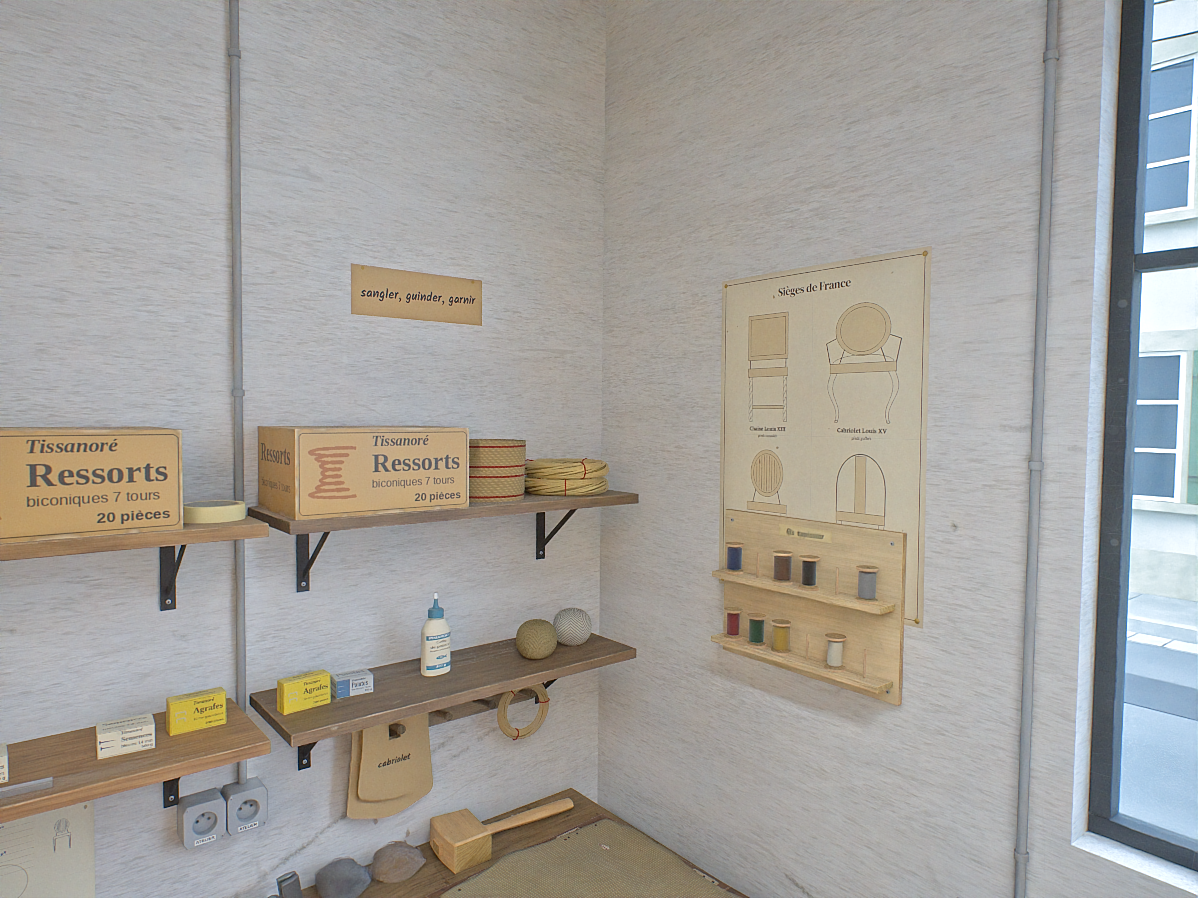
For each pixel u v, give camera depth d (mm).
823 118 1452
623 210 1889
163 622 1359
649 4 1804
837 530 1430
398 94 1591
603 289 1954
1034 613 1171
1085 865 1138
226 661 1427
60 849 1276
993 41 1214
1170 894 1059
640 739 1883
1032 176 1174
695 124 1701
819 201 1463
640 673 1878
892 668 1351
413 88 1611
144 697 1345
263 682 1471
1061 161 1143
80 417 1269
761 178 1566
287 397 1476
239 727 1298
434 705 1434
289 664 1500
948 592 1288
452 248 1684
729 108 1626
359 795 1533
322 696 1399
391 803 1595
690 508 1738
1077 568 1138
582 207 1903
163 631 1359
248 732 1278
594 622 1985
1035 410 1159
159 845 1370
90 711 1295
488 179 1733
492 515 1496
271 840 1493
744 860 1639
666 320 1784
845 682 1366
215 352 1393
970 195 1246
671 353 1773
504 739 1825
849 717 1437
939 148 1284
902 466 1344
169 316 1344
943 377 1287
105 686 1307
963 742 1274
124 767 1150
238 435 1406
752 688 1612
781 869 1564
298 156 1470
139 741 1204
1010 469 1208
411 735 1600
